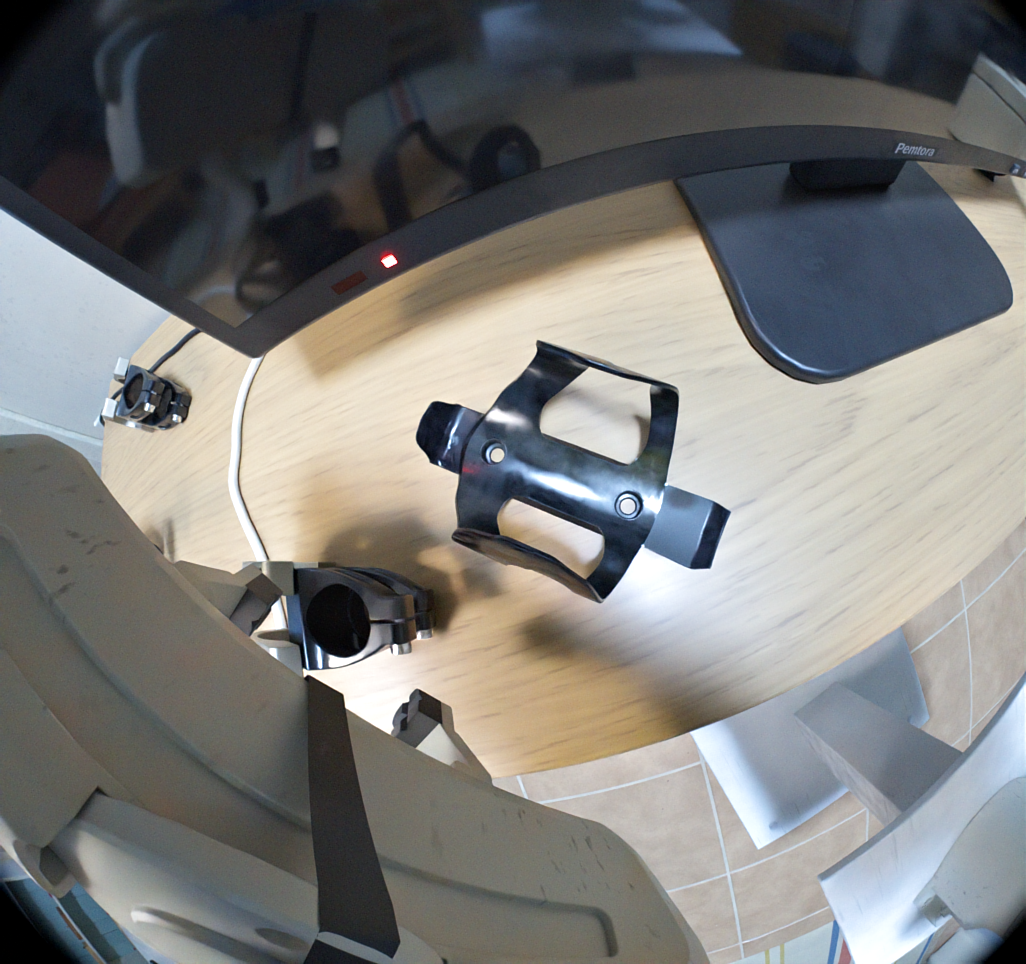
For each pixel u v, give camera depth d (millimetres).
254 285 116
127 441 274
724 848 508
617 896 61
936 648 486
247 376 232
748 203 176
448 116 85
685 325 184
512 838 68
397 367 212
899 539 142
